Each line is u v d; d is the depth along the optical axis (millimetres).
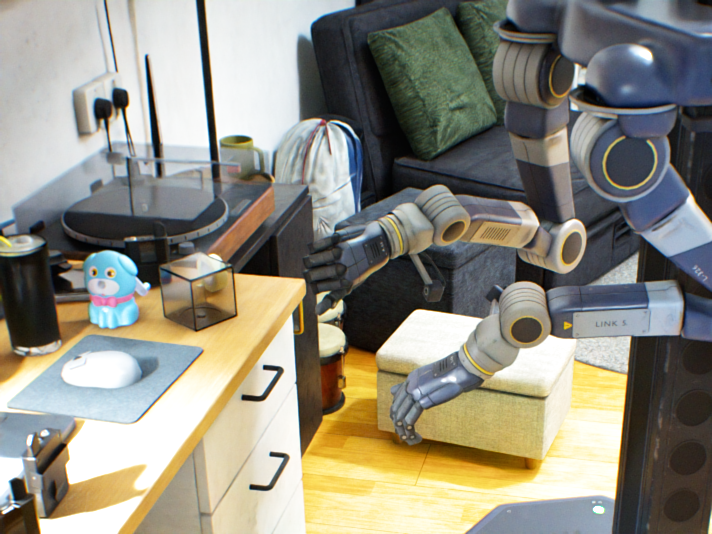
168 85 2733
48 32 2176
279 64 3517
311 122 3231
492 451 2816
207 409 1459
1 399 1477
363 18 3577
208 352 1598
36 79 2150
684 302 1485
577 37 1495
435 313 2885
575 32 1499
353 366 3207
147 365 1556
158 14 2641
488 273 3187
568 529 2094
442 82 3610
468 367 1541
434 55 3621
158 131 2444
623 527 1971
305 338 2548
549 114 1754
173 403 1471
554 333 1504
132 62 2535
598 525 2105
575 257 1935
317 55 3631
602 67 1321
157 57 2658
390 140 3738
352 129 3527
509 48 1722
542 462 2773
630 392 1878
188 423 1427
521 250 1940
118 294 1645
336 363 2915
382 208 3235
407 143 3810
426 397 1560
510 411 2656
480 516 2573
